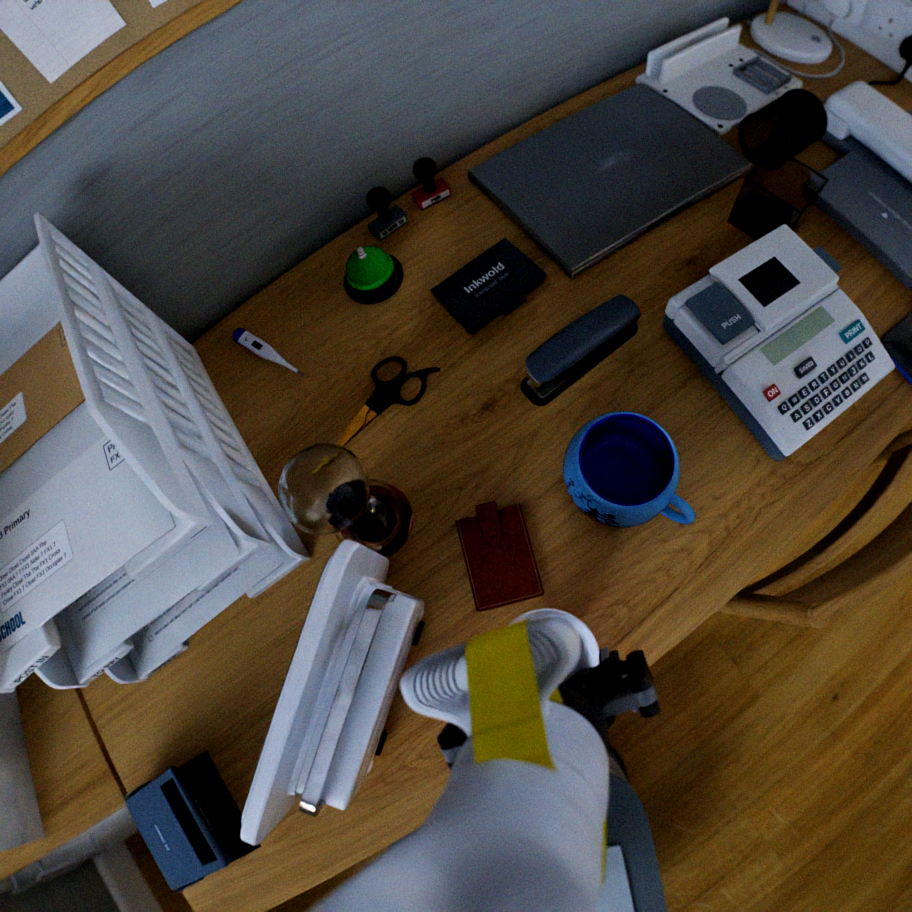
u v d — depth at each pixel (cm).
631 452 51.5
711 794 101.3
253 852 45.8
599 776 20.5
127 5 30.8
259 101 46.4
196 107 43.0
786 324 47.6
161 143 43.7
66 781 50.4
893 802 92.1
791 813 96.6
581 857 14.6
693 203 58.5
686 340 51.8
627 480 50.7
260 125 48.8
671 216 58.8
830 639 106.4
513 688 21.6
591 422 47.2
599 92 67.6
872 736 97.9
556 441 53.5
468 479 53.8
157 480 32.2
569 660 22.8
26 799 48.7
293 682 32.7
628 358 54.9
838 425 49.3
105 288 44.9
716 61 65.0
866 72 63.2
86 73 33.2
